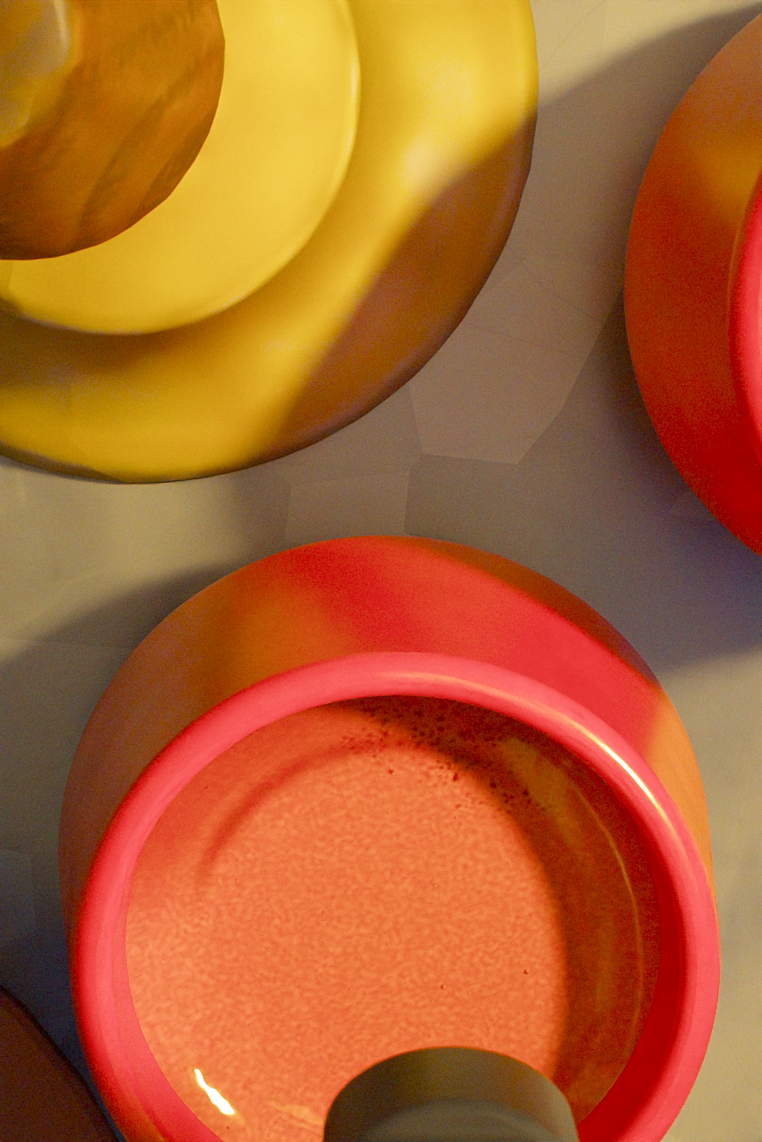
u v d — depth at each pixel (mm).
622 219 311
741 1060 328
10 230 171
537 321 313
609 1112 272
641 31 307
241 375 298
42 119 154
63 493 317
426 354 310
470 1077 107
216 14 179
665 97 308
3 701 321
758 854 324
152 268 257
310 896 276
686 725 321
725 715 321
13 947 327
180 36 169
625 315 294
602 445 315
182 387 297
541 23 307
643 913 273
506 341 313
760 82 267
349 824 274
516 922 276
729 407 258
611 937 275
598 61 308
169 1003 276
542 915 276
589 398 314
